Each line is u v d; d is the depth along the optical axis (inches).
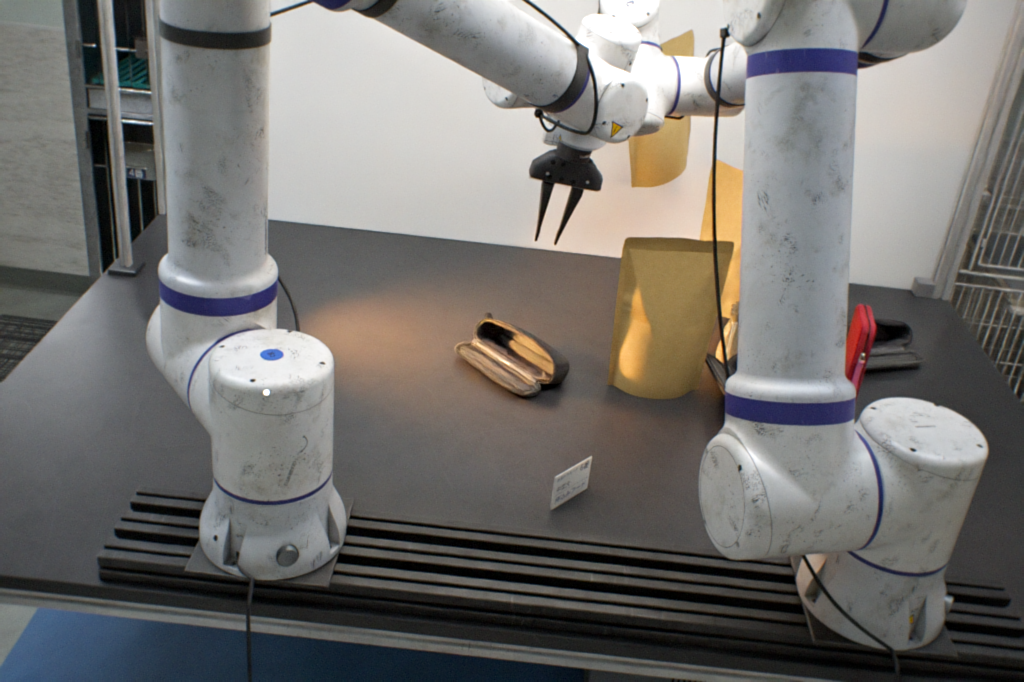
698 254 74.64
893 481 50.95
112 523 60.49
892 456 51.11
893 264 99.76
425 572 58.38
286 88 95.09
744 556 50.71
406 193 99.13
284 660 78.84
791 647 55.99
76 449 66.31
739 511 50.20
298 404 51.43
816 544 50.91
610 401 77.54
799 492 49.68
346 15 91.79
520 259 98.45
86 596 56.39
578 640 55.93
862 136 94.24
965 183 94.62
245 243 54.36
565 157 69.09
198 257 53.94
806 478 49.66
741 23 49.57
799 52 47.96
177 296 54.71
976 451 51.29
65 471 64.27
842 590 55.09
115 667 76.73
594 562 60.44
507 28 52.12
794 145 48.48
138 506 60.02
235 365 51.78
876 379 84.40
